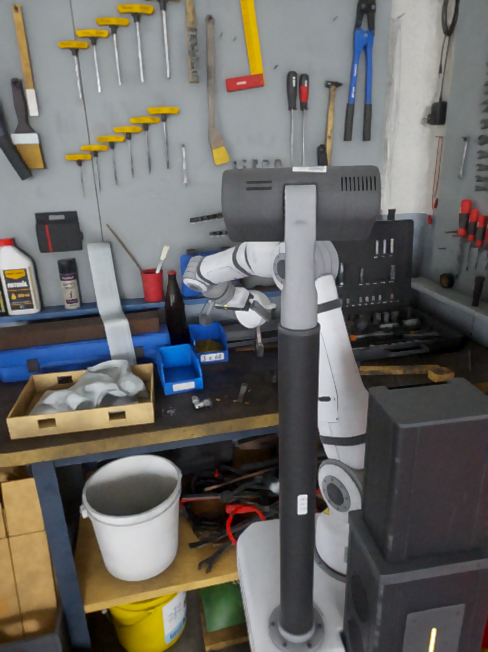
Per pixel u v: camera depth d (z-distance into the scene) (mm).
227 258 965
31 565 1262
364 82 1586
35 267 1544
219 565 1395
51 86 1386
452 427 525
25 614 1276
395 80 1589
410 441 522
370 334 1576
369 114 1599
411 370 1340
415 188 1788
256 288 1699
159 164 1525
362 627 649
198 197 1588
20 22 1307
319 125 1599
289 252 528
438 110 1611
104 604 1297
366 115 1602
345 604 718
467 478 555
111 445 1098
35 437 1099
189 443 1186
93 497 1399
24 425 1088
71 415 1101
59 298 1595
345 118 1611
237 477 1716
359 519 651
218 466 1805
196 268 1072
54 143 1437
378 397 570
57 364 1377
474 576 593
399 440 521
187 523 1557
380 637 604
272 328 1716
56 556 1202
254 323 1317
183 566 1396
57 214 1500
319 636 737
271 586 832
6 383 1367
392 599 583
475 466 550
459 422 524
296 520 650
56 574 1220
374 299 1755
